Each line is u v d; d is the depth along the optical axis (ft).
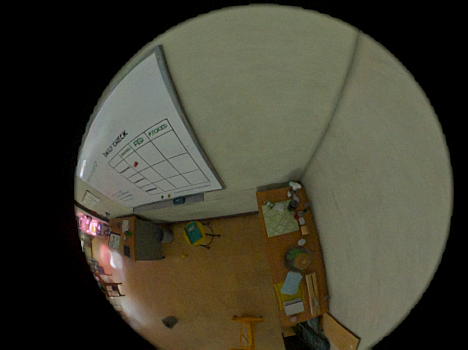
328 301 1.886
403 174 0.546
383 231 0.841
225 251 5.155
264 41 0.427
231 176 2.598
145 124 0.811
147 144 1.091
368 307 0.638
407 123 0.319
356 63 0.434
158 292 3.459
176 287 3.960
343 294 1.396
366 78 0.483
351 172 1.371
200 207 3.999
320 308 1.802
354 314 0.844
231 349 1.518
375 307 0.506
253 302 4.055
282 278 2.268
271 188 3.602
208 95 0.921
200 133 1.387
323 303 1.867
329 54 0.484
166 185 2.185
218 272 4.680
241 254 5.125
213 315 3.479
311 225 2.794
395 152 0.593
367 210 1.134
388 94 0.359
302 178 3.237
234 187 3.105
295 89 1.023
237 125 1.439
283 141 1.890
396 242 0.612
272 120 1.460
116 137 0.596
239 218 5.857
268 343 2.600
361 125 0.944
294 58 0.626
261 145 1.902
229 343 2.434
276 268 2.377
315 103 1.215
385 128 0.620
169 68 0.401
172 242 5.112
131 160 1.137
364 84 0.569
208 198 3.422
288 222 2.822
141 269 3.885
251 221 5.805
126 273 3.171
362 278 1.041
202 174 2.208
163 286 3.783
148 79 0.340
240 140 1.711
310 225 2.795
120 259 3.536
